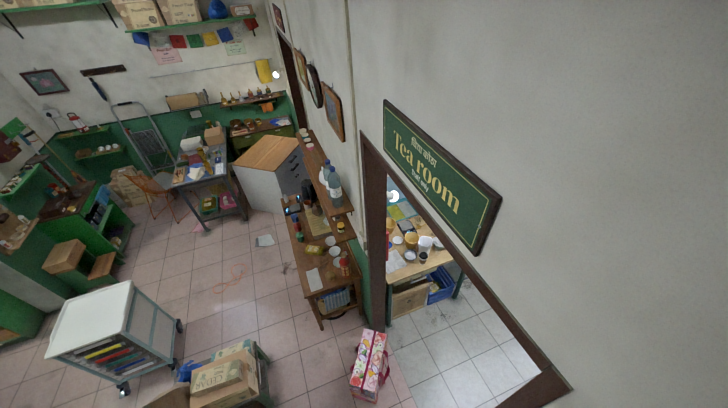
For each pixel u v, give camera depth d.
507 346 2.405
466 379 2.242
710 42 0.212
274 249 3.351
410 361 2.362
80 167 3.644
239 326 2.675
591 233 0.341
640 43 0.249
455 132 0.538
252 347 2.096
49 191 2.990
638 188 0.282
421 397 2.171
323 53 1.335
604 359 0.374
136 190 3.953
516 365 2.295
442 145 0.593
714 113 0.220
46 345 2.654
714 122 0.221
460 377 2.255
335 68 1.211
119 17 2.981
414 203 0.806
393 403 2.153
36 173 2.983
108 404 2.265
